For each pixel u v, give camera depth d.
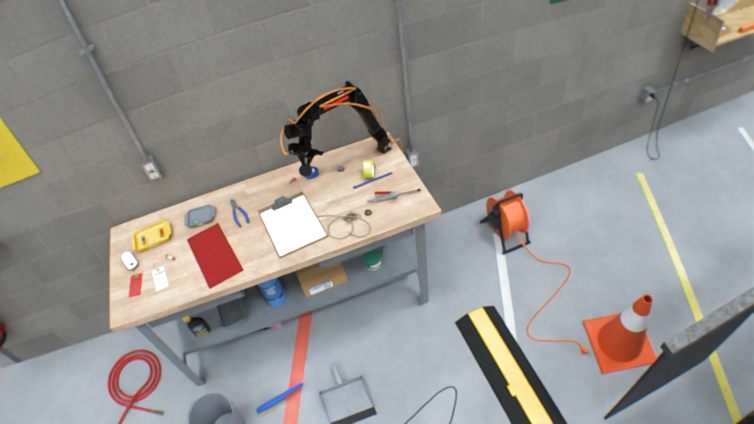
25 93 1.708
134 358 2.677
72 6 1.571
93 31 1.661
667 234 2.769
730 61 3.183
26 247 2.191
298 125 1.969
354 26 2.042
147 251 2.128
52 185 2.025
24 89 1.696
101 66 1.763
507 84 2.576
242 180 2.405
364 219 2.087
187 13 1.754
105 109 1.889
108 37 1.699
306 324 2.728
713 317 1.372
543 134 2.970
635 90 3.003
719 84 3.333
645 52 2.783
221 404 2.321
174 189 2.293
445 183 2.959
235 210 2.233
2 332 2.396
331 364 2.477
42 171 1.960
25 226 2.109
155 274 2.026
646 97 3.012
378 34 2.109
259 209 2.216
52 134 1.867
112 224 2.297
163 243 2.150
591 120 3.049
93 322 2.727
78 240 2.284
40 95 1.739
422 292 2.620
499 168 3.045
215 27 1.834
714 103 3.488
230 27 1.856
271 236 2.088
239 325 2.551
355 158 2.367
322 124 2.343
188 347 2.490
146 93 1.913
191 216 2.241
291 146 1.998
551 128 2.958
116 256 2.132
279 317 2.557
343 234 2.046
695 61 3.027
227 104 2.088
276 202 2.208
